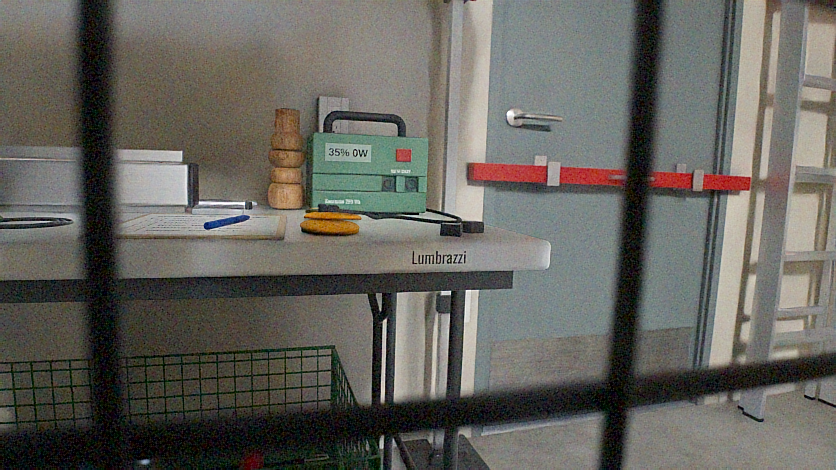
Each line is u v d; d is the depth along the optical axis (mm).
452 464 791
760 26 1769
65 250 519
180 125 1276
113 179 60
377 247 616
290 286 622
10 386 1234
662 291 1824
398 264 626
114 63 59
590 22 1606
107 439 62
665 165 1759
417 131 1456
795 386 2049
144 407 1335
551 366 1724
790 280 1968
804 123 1887
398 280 660
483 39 1478
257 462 953
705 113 1782
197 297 592
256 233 615
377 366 929
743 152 1814
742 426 1738
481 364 1607
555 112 1610
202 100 1284
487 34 1479
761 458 1529
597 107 1652
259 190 1352
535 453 1544
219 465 1049
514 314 1659
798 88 1631
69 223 670
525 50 1555
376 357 927
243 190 1341
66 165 821
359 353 1490
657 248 1793
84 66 56
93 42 56
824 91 1900
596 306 1748
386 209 993
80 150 57
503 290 1636
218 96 1294
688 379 93
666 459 1522
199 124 1289
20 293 537
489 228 816
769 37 1787
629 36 1654
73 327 1261
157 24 1231
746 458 1529
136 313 1301
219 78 1289
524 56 1556
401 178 994
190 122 1282
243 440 71
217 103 1295
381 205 989
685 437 1658
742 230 1858
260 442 71
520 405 83
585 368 1766
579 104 1631
